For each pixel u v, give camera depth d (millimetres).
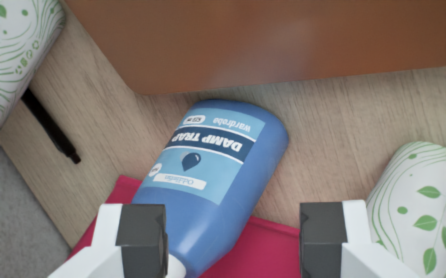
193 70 587
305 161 654
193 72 588
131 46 598
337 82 576
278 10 510
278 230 726
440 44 474
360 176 638
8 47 606
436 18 462
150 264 197
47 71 723
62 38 679
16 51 610
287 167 670
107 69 682
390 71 505
